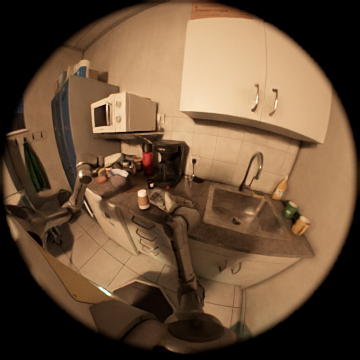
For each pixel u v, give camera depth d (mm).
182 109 492
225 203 807
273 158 638
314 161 372
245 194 725
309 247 257
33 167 661
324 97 169
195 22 230
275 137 576
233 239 386
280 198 687
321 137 258
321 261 159
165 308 414
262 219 633
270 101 324
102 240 1027
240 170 779
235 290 639
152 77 700
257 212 716
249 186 722
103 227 956
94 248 899
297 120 298
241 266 460
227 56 298
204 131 763
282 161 614
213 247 456
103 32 485
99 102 552
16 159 451
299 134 330
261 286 455
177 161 803
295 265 299
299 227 337
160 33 468
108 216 699
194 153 867
